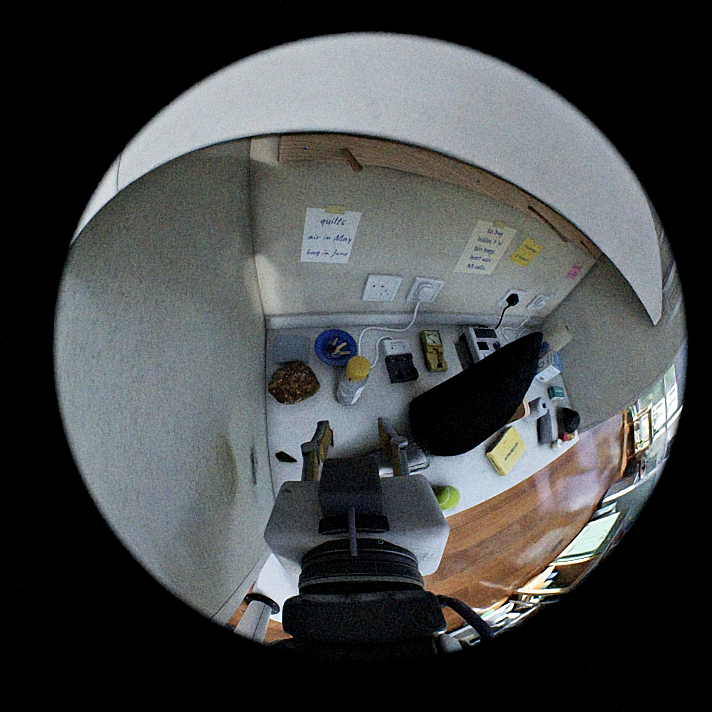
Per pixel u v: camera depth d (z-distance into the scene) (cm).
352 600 5.1
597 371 61.6
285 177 30.6
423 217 42.8
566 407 73.4
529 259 55.9
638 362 39.6
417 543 8.9
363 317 67.3
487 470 55.7
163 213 9.0
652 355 31.3
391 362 65.2
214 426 20.1
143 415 8.3
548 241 49.5
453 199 39.2
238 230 29.2
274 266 47.2
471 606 73.1
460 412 42.2
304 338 63.6
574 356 74.1
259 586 26.7
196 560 6.8
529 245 51.0
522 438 62.8
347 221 41.3
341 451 52.1
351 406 58.2
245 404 34.7
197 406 16.7
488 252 52.9
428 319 73.8
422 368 68.0
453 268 57.0
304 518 10.4
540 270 60.6
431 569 9.6
